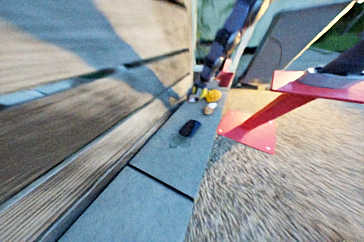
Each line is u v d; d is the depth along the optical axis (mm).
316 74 286
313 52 2842
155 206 177
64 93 106
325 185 467
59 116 109
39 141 103
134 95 193
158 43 198
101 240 151
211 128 316
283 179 499
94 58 118
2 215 99
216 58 213
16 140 90
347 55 241
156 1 161
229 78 498
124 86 167
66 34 93
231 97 1191
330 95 256
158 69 228
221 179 521
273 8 2414
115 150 203
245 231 378
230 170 552
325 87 286
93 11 103
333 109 877
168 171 223
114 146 196
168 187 203
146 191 196
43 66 88
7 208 101
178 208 173
